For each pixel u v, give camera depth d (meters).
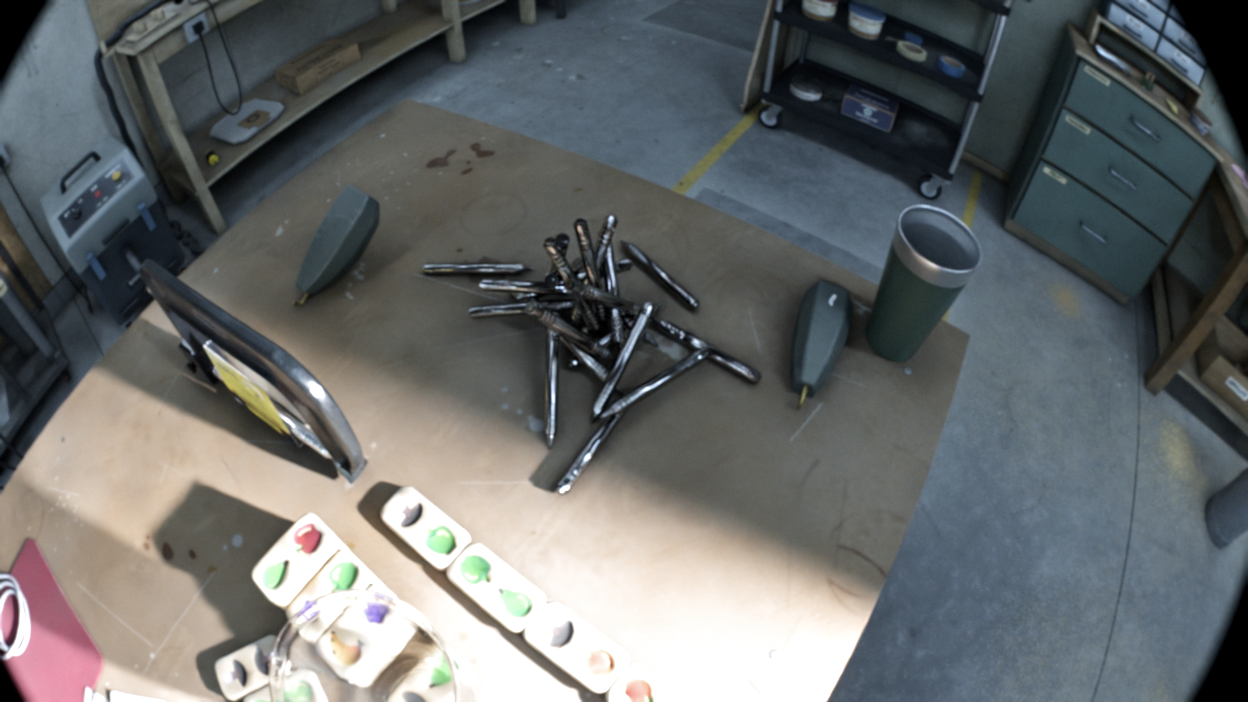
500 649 0.441
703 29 2.809
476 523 0.503
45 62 1.175
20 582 0.409
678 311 0.635
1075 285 1.795
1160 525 1.224
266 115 1.951
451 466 0.534
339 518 0.501
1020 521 1.292
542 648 0.433
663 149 2.130
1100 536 1.238
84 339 1.661
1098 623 1.093
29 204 1.405
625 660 0.427
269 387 0.517
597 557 0.487
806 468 0.531
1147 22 1.084
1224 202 1.130
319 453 0.523
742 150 2.137
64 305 1.760
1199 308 1.222
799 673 0.425
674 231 0.706
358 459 0.467
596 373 0.574
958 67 1.680
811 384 0.558
